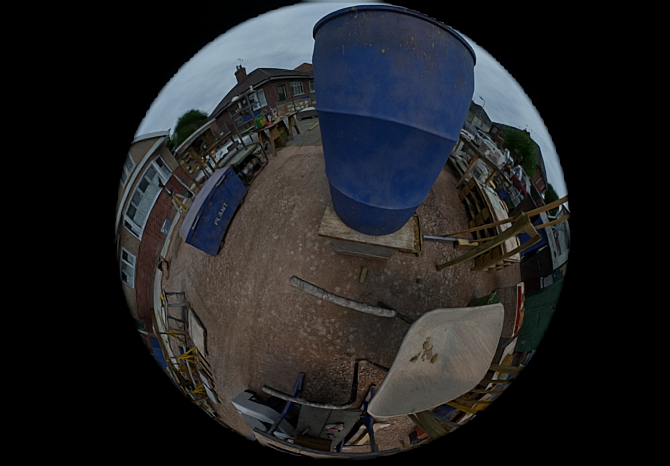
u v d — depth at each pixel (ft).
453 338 1.144
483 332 0.684
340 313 2.723
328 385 1.541
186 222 2.038
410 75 0.206
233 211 4.011
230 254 3.488
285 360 1.937
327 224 2.218
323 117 0.754
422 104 0.341
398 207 1.254
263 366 1.670
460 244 2.964
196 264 3.151
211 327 1.913
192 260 3.253
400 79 0.252
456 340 1.064
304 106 12.998
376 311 1.166
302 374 1.667
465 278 2.709
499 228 1.806
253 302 2.755
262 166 5.595
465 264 2.924
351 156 0.906
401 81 0.261
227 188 3.382
